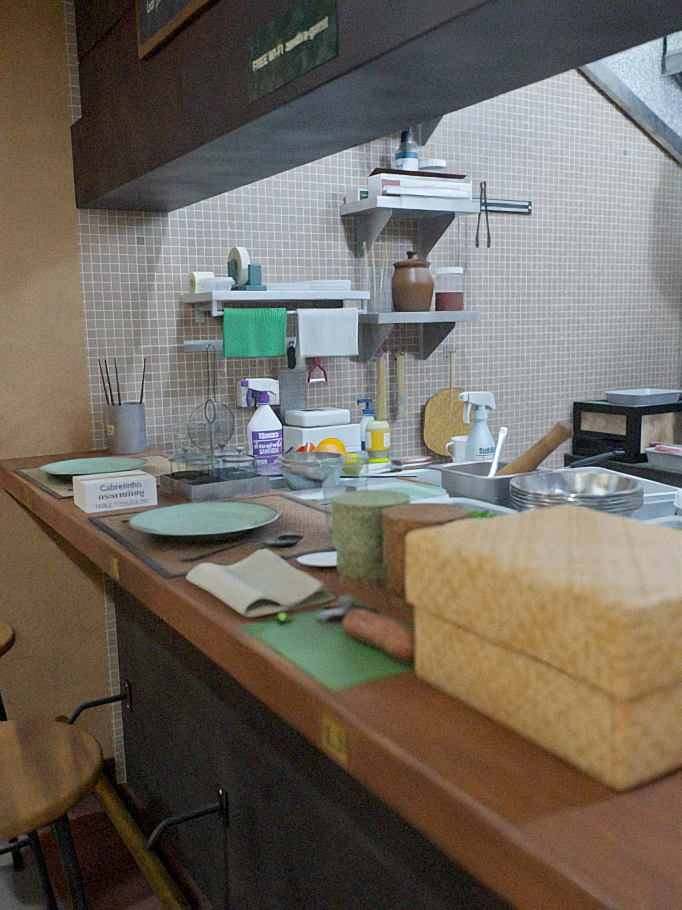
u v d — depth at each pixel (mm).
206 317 2415
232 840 1771
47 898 1790
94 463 1964
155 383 2365
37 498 1729
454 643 717
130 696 2313
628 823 549
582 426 3120
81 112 2175
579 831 542
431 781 615
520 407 3046
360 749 698
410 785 639
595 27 922
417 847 1165
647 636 561
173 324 2370
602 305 3186
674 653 575
